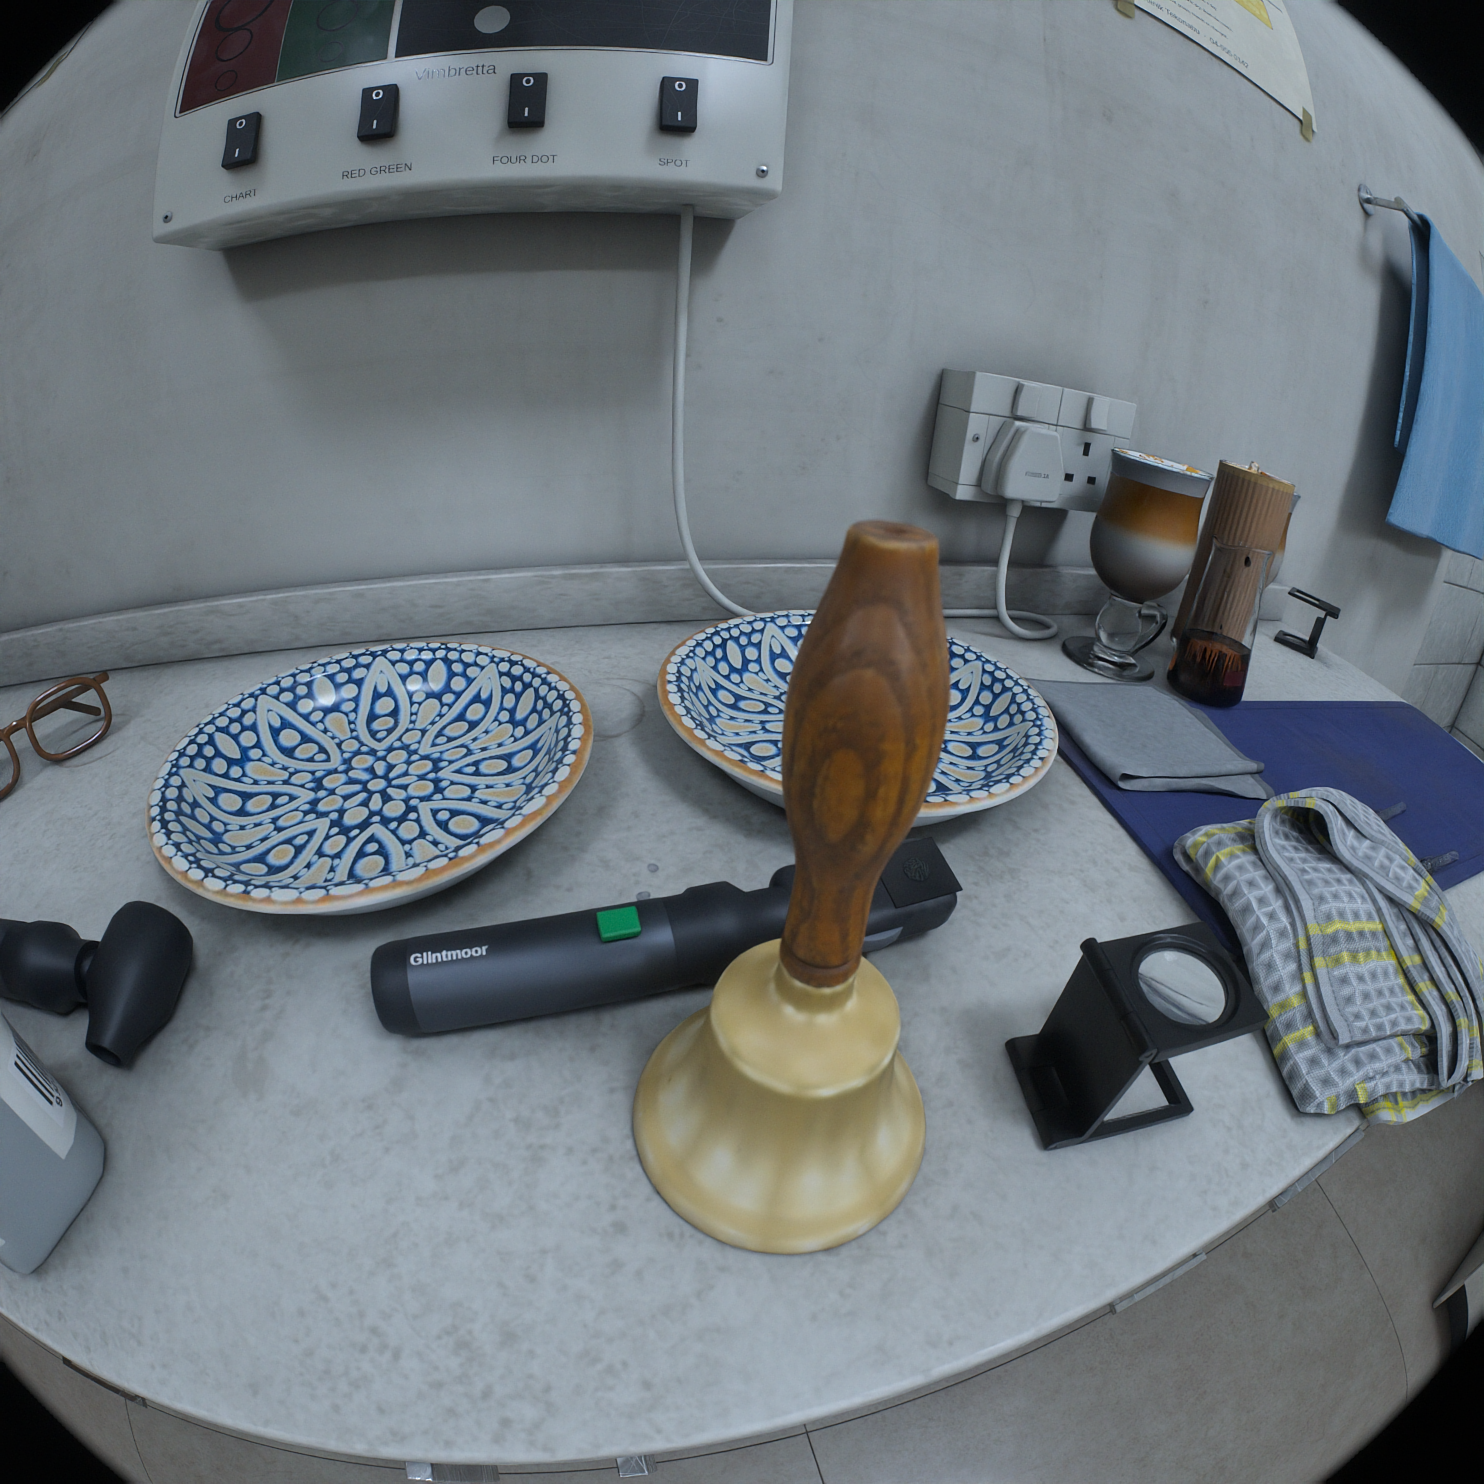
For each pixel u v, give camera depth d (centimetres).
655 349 38.0
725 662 37.6
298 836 24.9
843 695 9.3
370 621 41.2
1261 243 39.4
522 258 33.3
